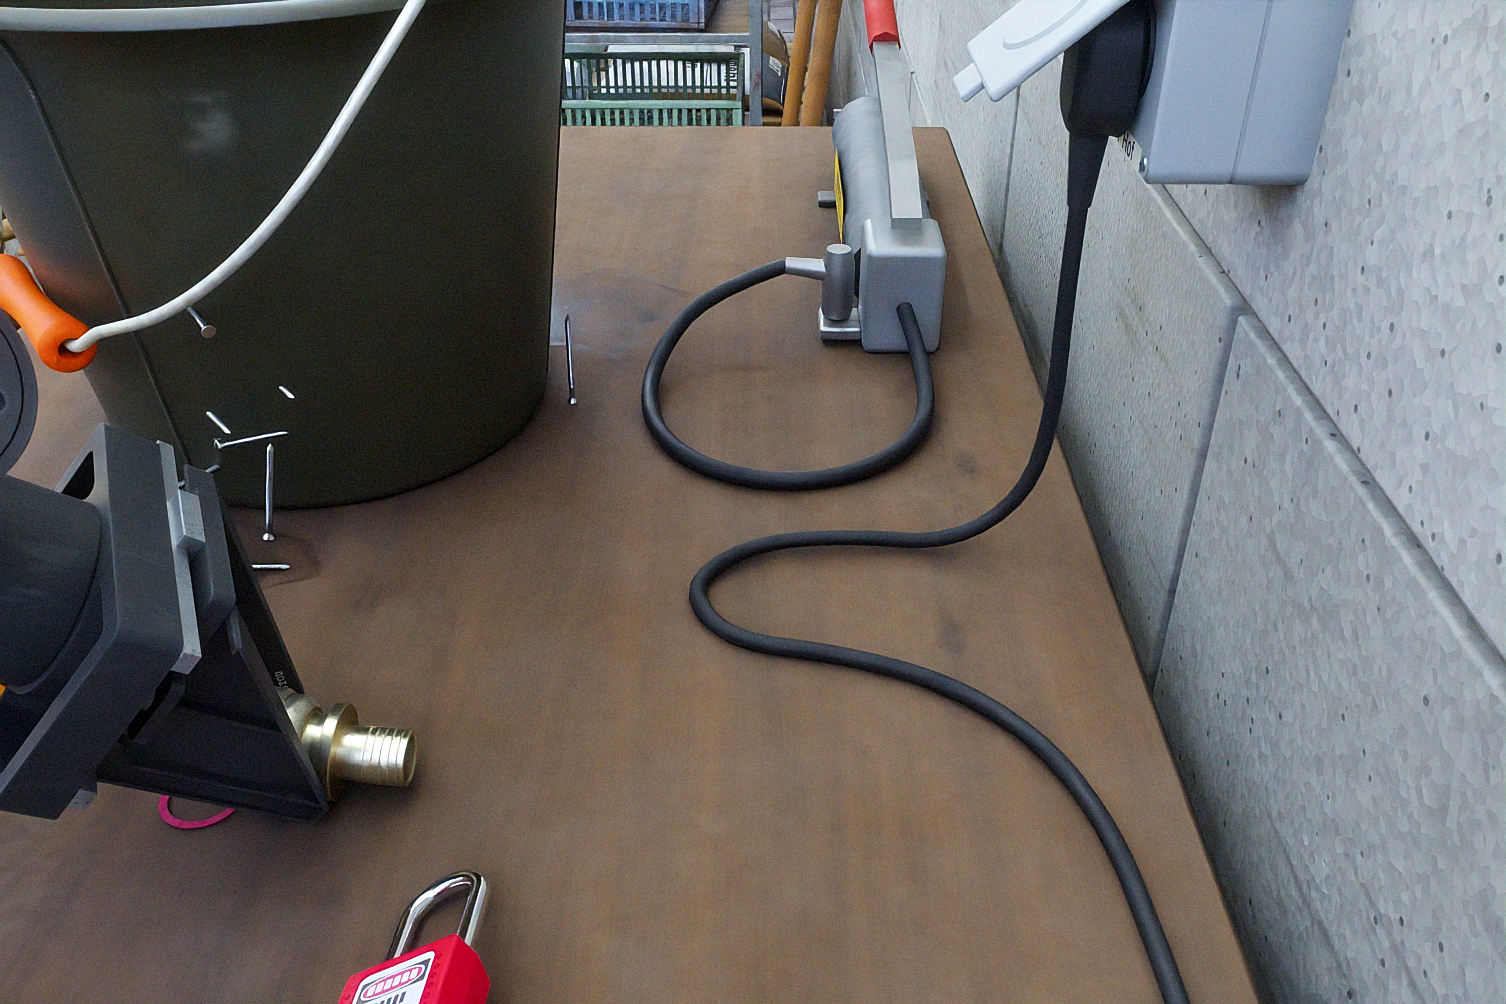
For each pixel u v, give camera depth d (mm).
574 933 411
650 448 656
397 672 514
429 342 577
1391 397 387
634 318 781
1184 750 581
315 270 529
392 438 596
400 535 593
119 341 556
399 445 600
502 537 591
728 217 916
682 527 597
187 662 351
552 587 560
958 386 709
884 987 394
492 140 549
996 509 567
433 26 494
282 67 473
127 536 368
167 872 431
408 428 597
